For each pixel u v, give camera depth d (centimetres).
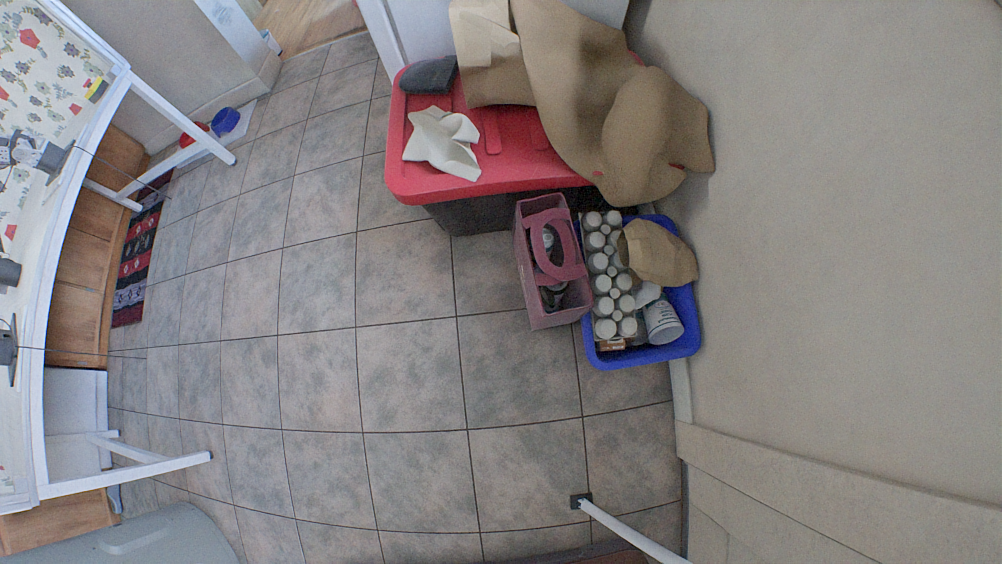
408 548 77.9
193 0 59.9
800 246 35.4
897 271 19.1
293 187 106.6
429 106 65.6
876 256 22.0
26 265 30.9
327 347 92.3
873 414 22.2
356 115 111.9
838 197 26.5
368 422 86.8
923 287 15.7
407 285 94.7
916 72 10.1
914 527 11.6
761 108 36.2
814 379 33.7
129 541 44.4
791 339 39.0
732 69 39.3
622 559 63.5
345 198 103.1
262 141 114.9
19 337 24.3
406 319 92.5
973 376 9.3
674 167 54.9
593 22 47.5
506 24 43.4
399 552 77.6
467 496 80.9
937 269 13.8
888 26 10.6
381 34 59.7
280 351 93.1
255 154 113.5
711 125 50.8
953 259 11.7
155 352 97.2
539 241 58.4
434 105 64.4
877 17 11.2
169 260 106.6
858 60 16.4
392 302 93.9
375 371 89.9
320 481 83.5
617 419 82.8
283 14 147.6
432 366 89.2
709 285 63.3
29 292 27.9
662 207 80.3
